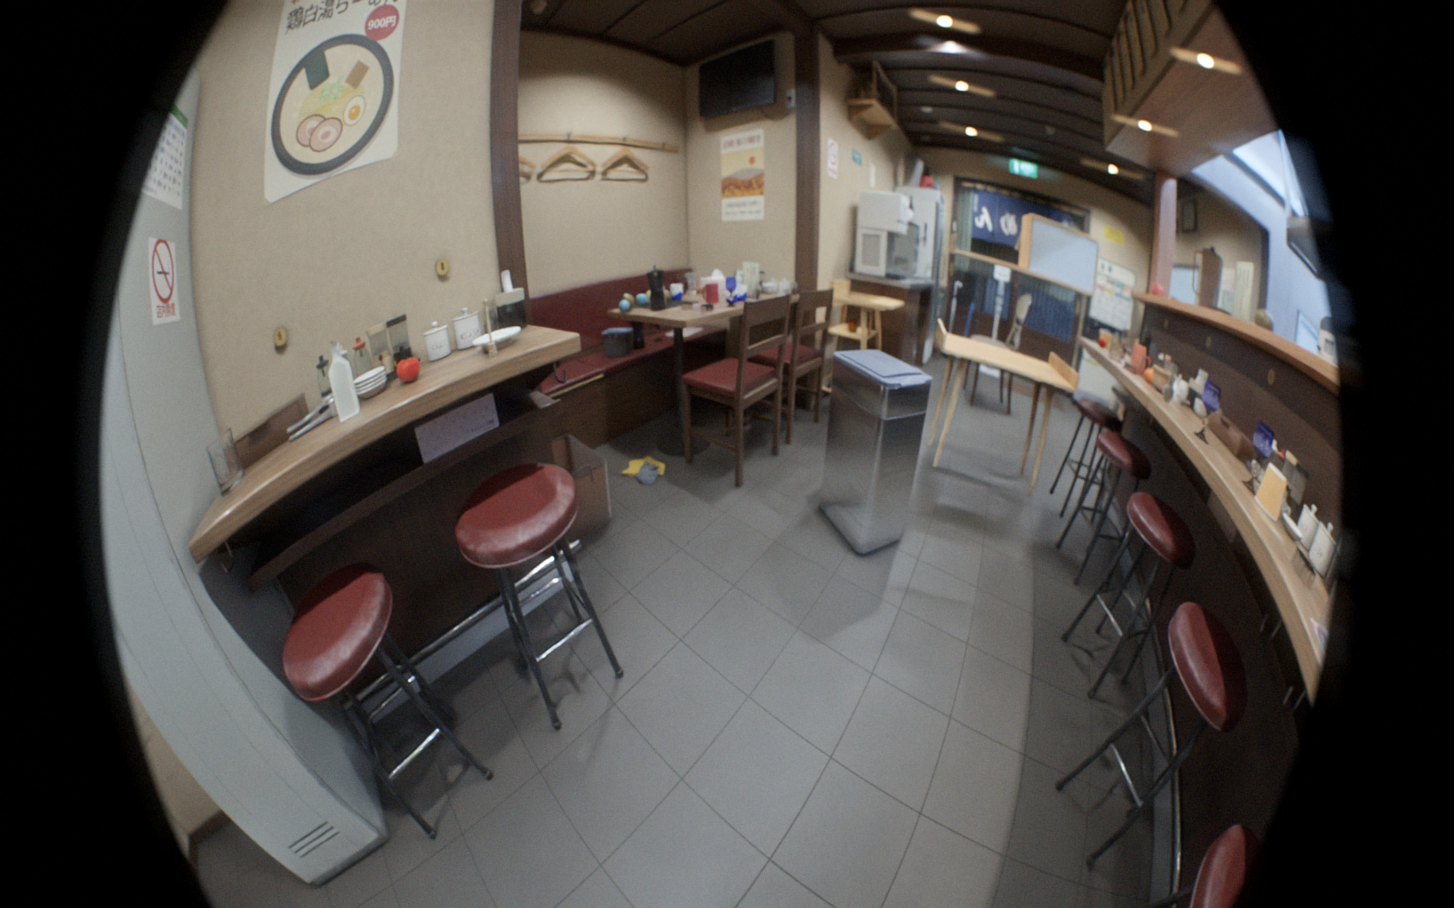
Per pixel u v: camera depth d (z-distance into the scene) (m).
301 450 0.388
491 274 0.902
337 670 0.380
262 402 0.412
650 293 1.902
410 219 0.655
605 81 1.927
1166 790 0.317
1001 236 3.374
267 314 0.378
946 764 0.780
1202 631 0.272
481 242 0.846
